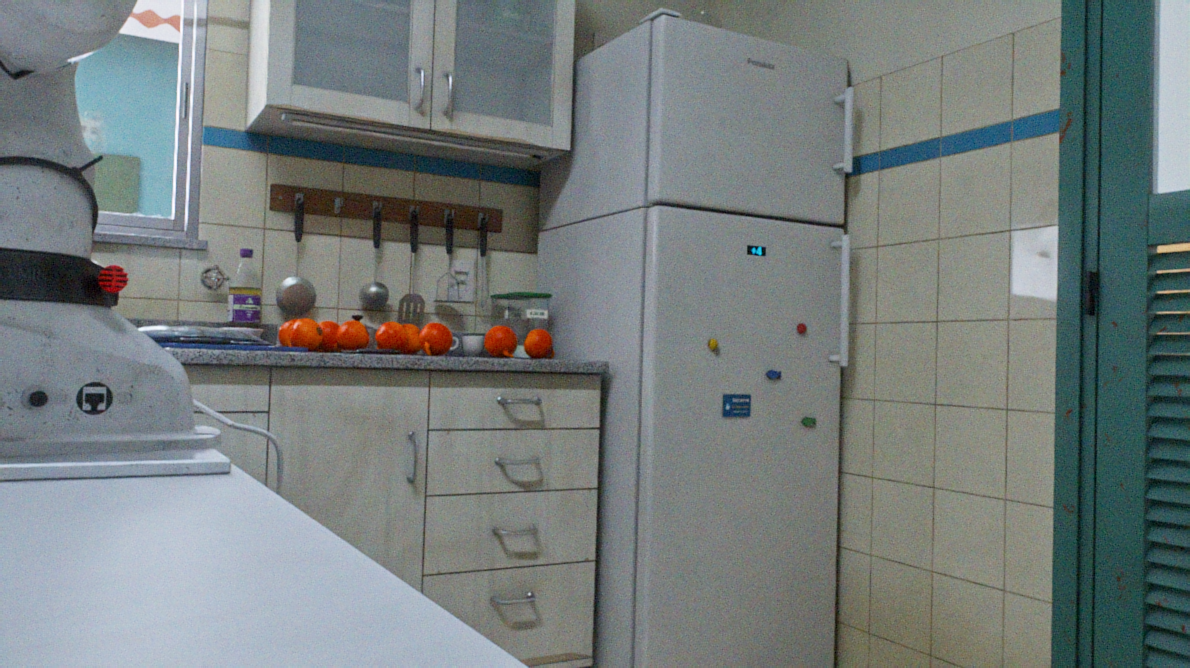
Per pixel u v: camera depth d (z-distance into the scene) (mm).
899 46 2437
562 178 2695
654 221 2255
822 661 2480
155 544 414
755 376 2384
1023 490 2063
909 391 2355
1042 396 2032
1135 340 1864
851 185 2563
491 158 2716
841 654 2522
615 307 2400
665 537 2248
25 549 396
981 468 2160
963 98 2248
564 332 2643
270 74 2208
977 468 2170
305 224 2541
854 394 2520
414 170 2691
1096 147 1953
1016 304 2098
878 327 2455
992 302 2153
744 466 2364
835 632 2545
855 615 2483
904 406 2368
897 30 2445
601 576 2404
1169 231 1815
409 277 2679
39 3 620
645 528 2233
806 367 2466
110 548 403
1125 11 1911
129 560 382
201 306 2413
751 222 2384
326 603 326
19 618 297
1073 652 1940
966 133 2237
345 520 2071
